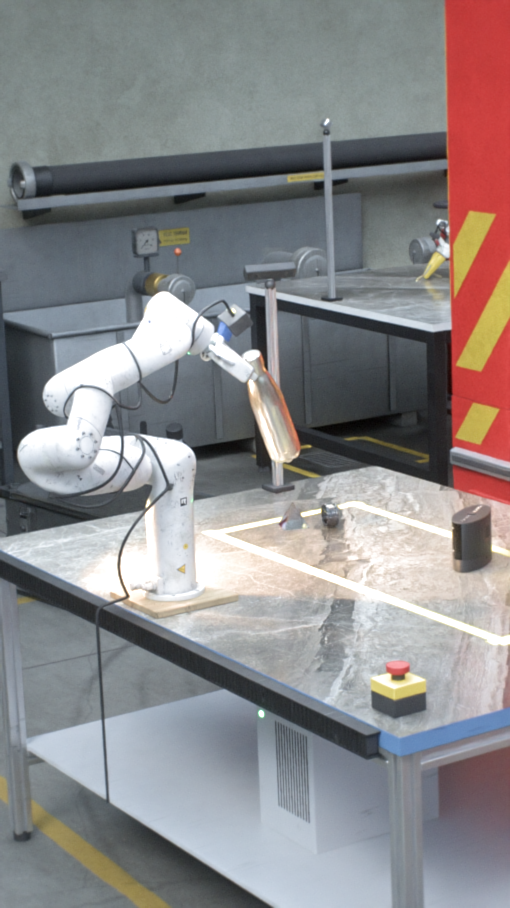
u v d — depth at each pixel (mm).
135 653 6126
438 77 9634
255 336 8209
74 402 3835
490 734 3479
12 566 4481
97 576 4355
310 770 4066
